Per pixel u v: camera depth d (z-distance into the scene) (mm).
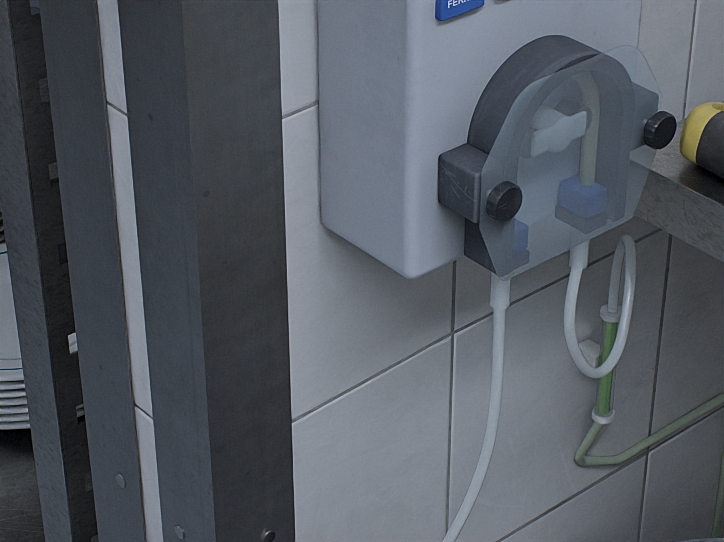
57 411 1026
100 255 912
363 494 997
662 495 1219
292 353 908
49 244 970
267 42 804
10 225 981
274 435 923
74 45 852
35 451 1072
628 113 844
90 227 910
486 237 830
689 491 1241
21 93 916
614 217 873
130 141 843
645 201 897
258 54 804
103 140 864
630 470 1178
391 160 809
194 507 933
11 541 1254
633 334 1110
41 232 963
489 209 791
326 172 854
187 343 872
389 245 835
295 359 911
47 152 943
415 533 1046
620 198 869
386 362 961
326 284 903
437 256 838
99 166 877
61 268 983
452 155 805
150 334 900
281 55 816
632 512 1203
